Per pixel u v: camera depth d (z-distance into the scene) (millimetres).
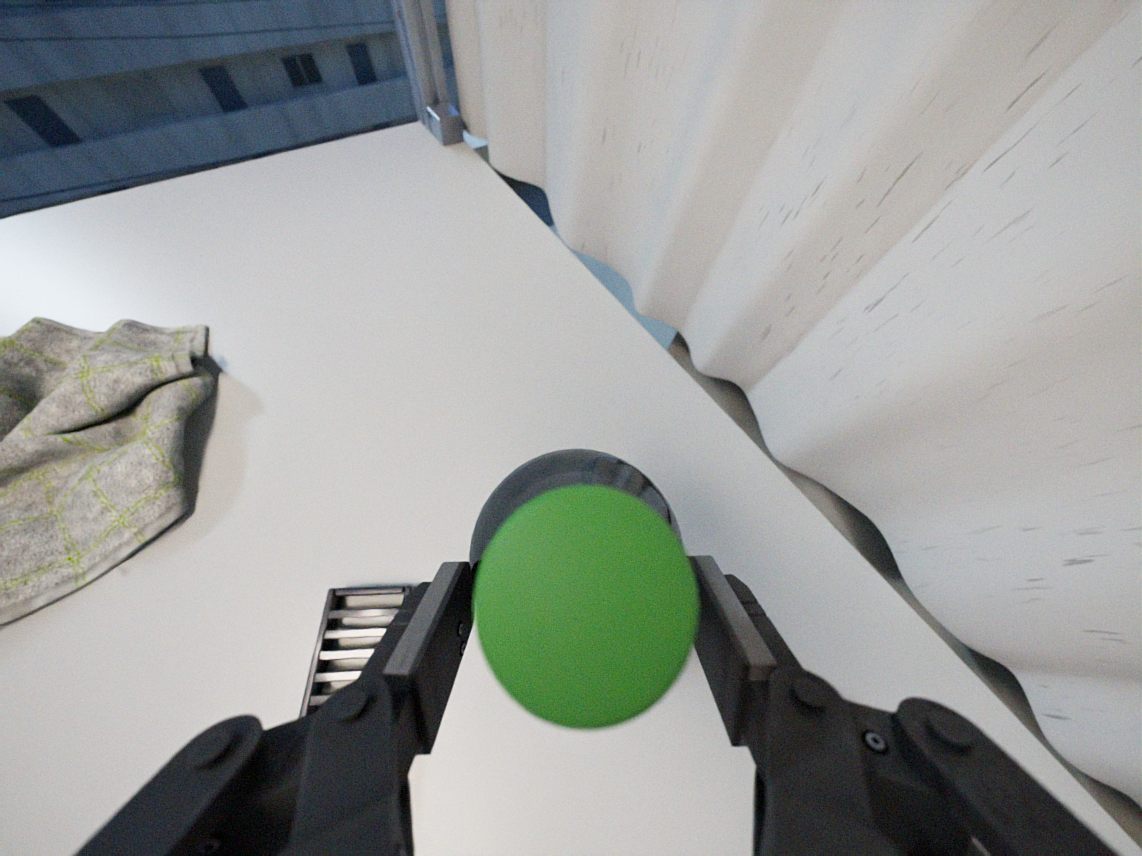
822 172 236
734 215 313
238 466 322
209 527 299
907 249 235
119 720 243
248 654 266
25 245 398
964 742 54
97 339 327
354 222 466
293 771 58
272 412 346
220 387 352
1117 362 183
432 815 240
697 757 268
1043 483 240
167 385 321
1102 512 221
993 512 272
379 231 464
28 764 230
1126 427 197
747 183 290
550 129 449
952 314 218
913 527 329
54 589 264
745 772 267
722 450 380
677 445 377
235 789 54
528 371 397
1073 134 165
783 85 238
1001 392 222
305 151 516
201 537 295
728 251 335
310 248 439
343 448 339
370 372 376
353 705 62
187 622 270
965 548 292
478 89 517
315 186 487
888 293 251
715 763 267
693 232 341
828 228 252
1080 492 227
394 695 70
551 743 262
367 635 266
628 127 345
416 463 340
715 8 246
